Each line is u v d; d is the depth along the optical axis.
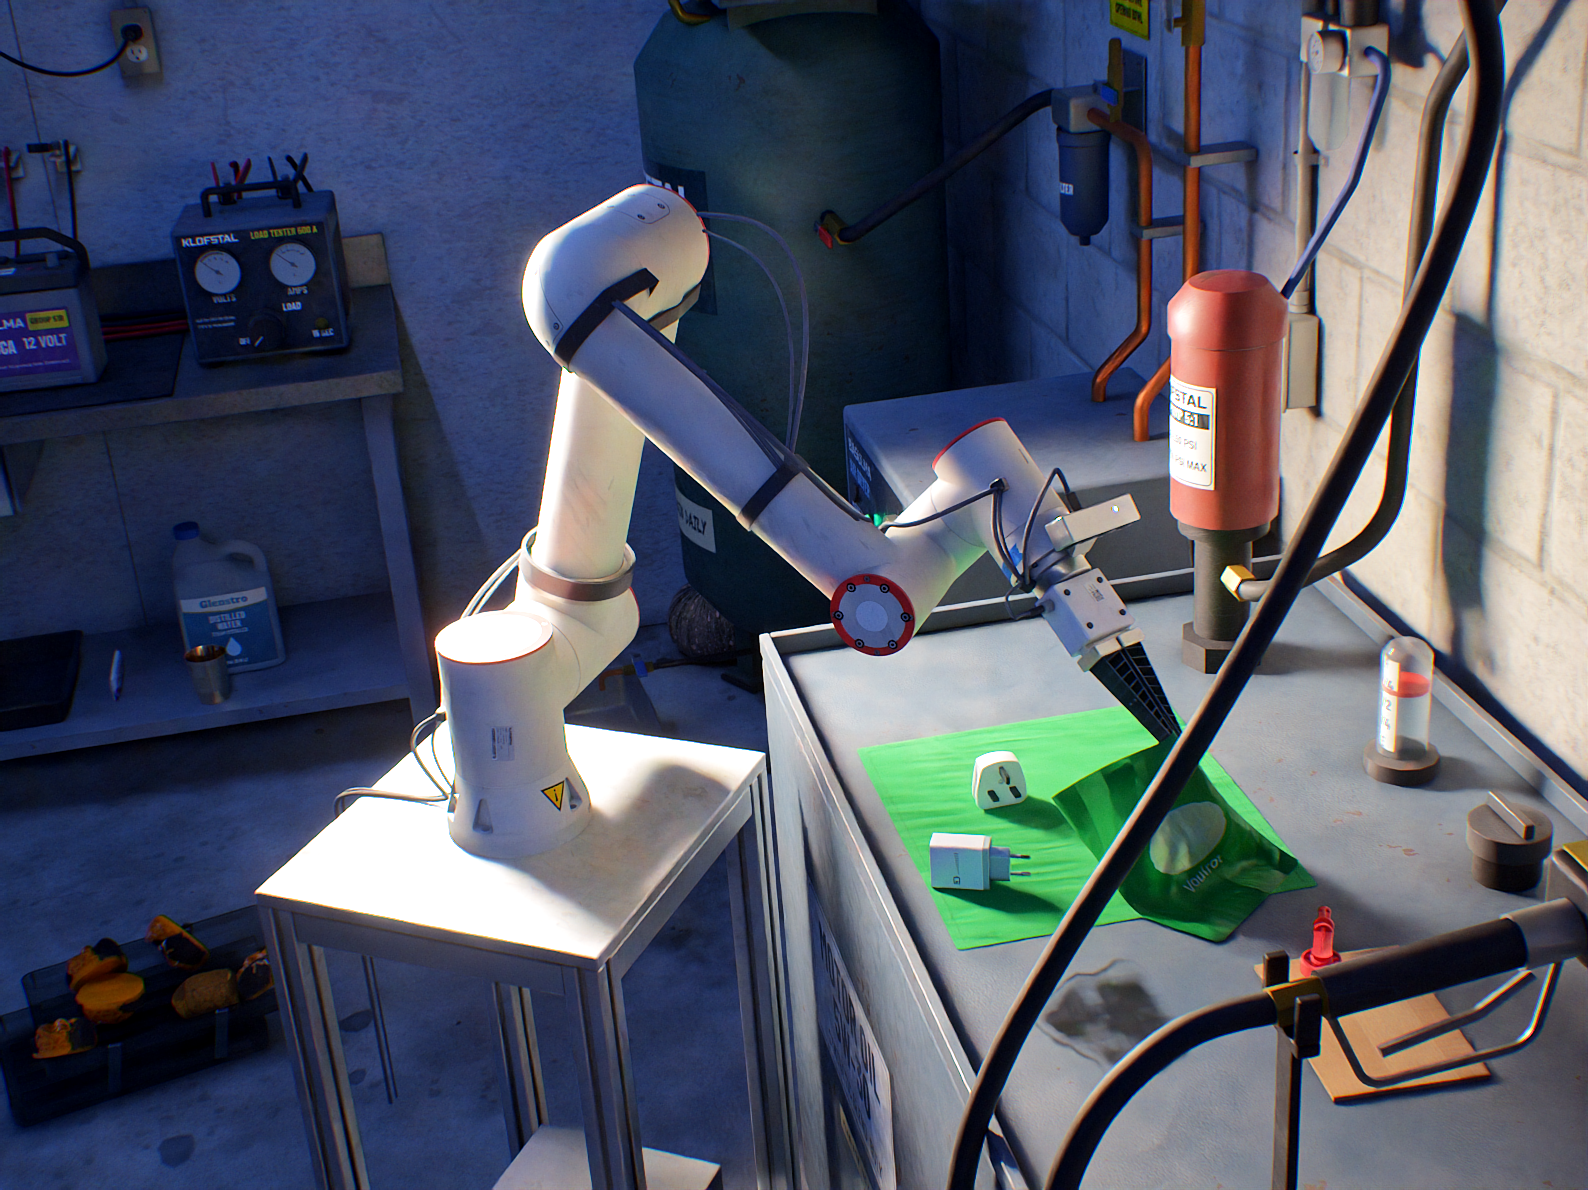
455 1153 2.863
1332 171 2.320
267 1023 3.170
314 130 3.820
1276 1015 1.287
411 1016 3.160
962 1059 1.627
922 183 3.083
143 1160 2.897
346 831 2.147
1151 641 2.314
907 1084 1.843
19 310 3.430
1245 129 2.538
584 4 3.827
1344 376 2.370
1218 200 2.662
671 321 1.978
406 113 3.841
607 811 2.145
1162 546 2.590
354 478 4.101
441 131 3.867
